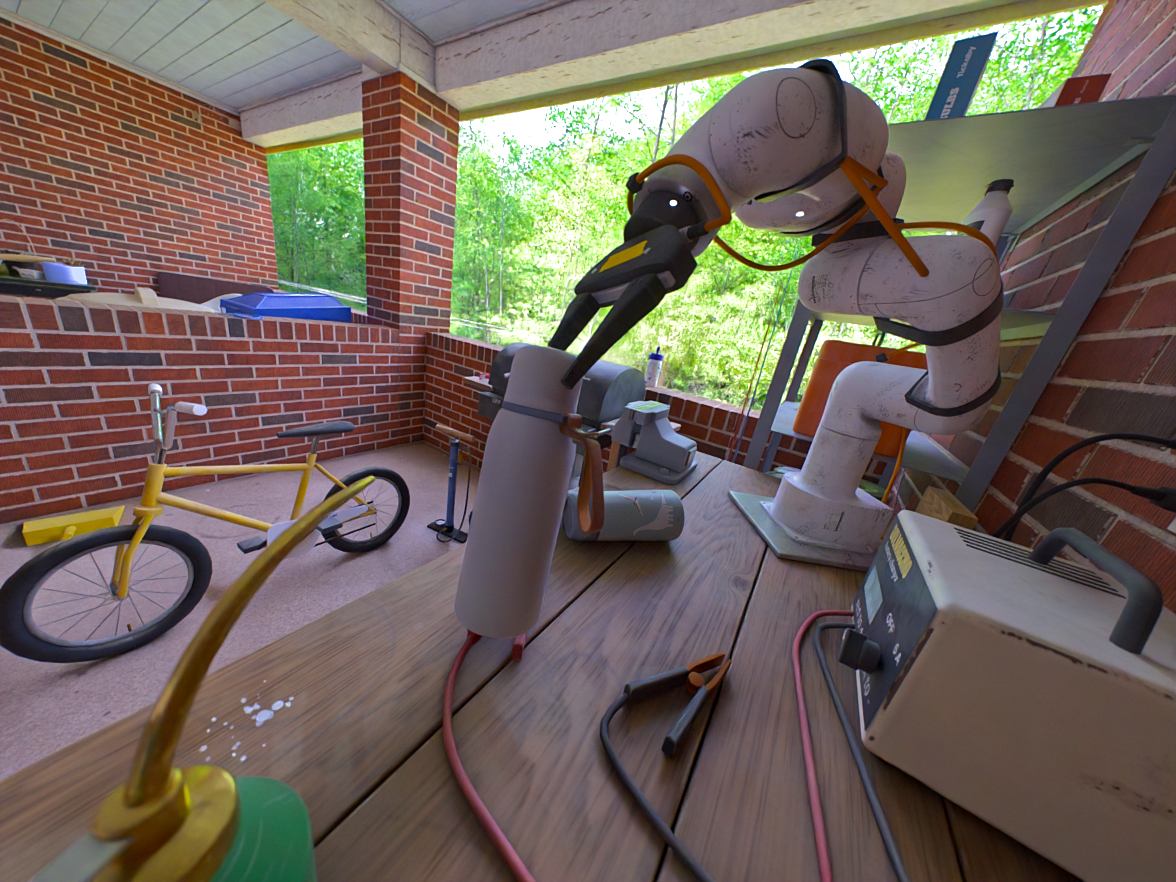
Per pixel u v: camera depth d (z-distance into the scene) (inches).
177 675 4.65
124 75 126.56
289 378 84.68
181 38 105.60
